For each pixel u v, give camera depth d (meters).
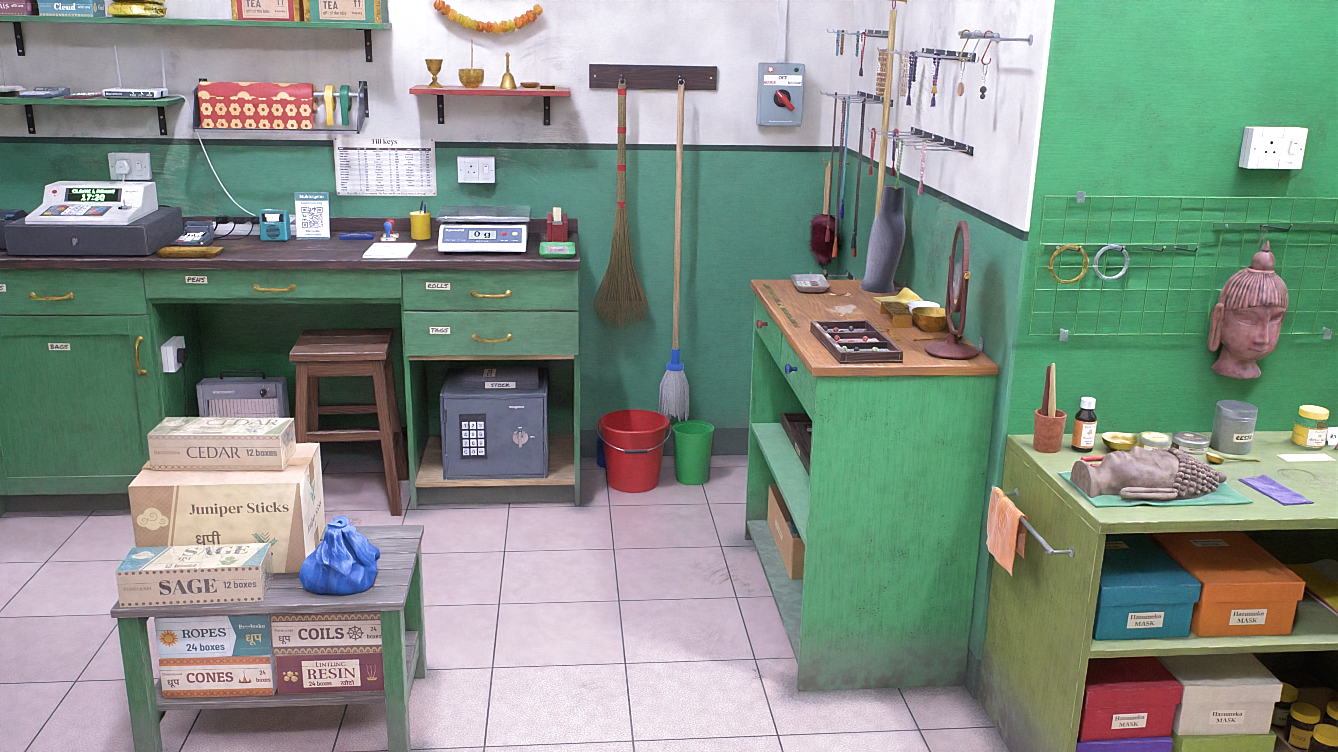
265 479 2.565
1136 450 2.369
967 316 2.931
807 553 2.816
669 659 3.061
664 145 4.117
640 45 4.008
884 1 3.658
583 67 4.011
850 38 4.069
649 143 4.109
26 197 3.960
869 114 3.846
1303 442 2.646
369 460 4.356
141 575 2.435
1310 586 2.592
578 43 3.986
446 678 2.951
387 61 3.943
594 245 4.198
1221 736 2.467
